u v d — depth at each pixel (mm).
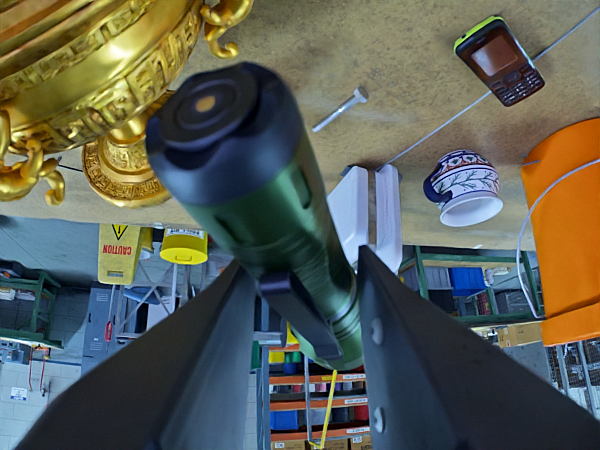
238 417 80
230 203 52
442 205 469
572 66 324
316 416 3914
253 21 290
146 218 629
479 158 446
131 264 2020
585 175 376
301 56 328
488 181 433
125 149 257
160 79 154
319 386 4237
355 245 460
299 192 60
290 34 305
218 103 52
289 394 4503
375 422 74
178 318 66
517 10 271
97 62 120
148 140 54
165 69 151
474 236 776
